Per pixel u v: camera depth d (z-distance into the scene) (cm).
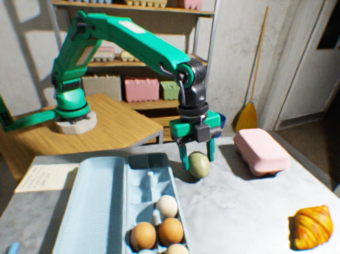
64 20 151.4
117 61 146.7
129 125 90.3
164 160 50.2
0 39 148.2
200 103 39.2
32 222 36.2
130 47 41.9
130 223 34.1
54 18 117.8
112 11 155.9
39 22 148.3
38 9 144.0
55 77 71.6
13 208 38.5
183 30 177.1
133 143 80.2
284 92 215.0
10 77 163.6
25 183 43.8
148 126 90.5
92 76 159.9
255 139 52.7
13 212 37.7
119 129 86.9
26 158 67.4
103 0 127.6
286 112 229.8
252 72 219.3
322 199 44.8
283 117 232.8
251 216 40.0
